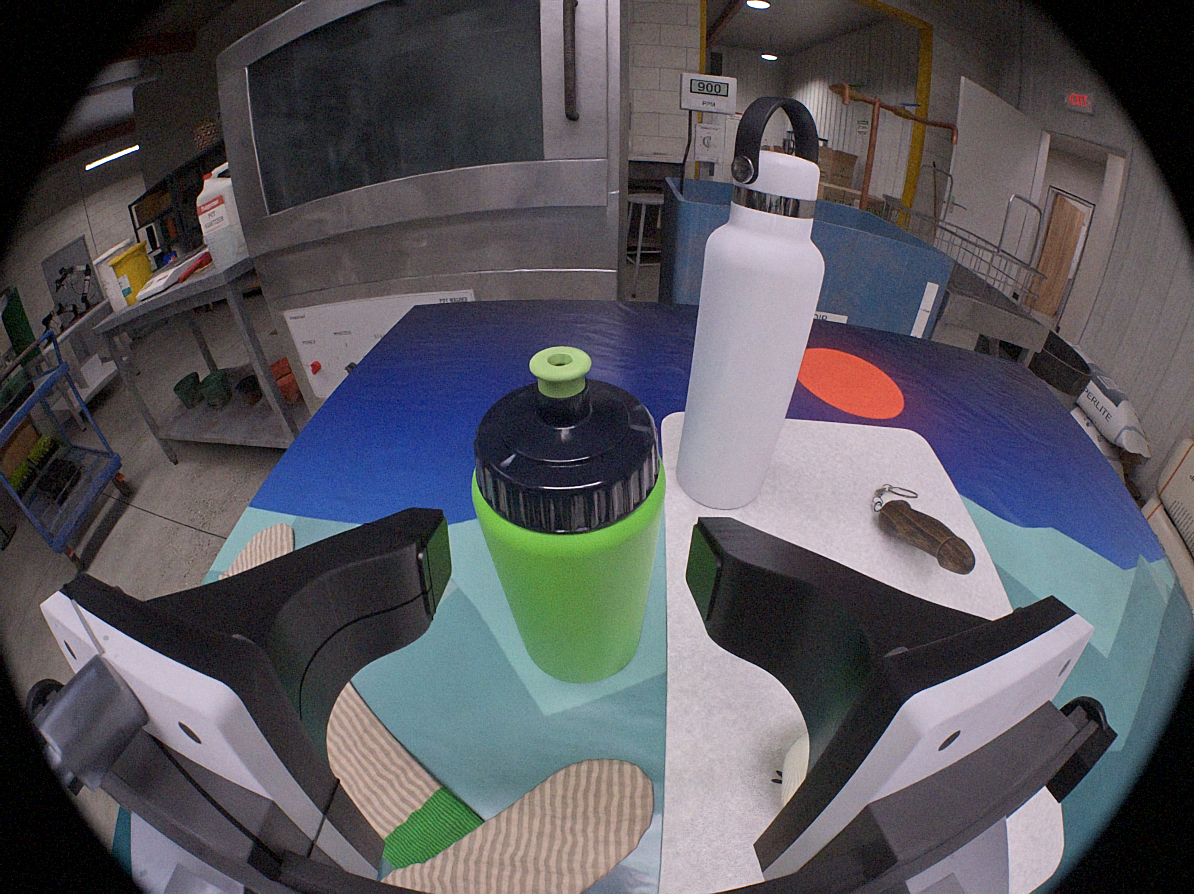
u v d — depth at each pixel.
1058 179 2.461
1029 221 1.921
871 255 0.689
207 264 0.898
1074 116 0.878
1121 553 0.230
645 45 2.163
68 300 2.634
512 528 0.134
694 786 0.177
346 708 0.200
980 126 1.544
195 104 1.961
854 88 4.021
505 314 0.602
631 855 0.151
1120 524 0.262
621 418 0.139
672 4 1.877
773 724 0.199
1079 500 0.304
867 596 0.060
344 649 0.063
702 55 2.167
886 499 0.325
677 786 0.178
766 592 0.072
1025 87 1.212
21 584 0.644
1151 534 0.232
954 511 0.309
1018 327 0.695
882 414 0.425
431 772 0.182
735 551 0.079
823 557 0.076
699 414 0.282
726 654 0.236
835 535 0.299
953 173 1.891
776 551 0.079
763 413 0.258
